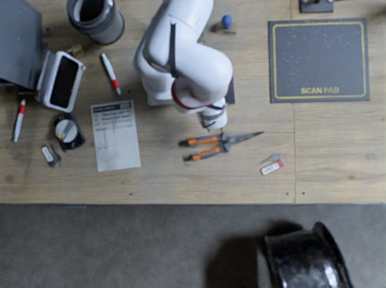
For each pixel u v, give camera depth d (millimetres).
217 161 980
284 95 962
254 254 1897
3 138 1046
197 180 985
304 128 958
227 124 979
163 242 1948
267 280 1887
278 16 971
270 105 969
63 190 1024
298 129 960
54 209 2016
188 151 989
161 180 995
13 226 2040
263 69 973
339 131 949
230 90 962
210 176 981
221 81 544
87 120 1020
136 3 1013
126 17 1015
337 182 946
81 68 1005
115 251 1974
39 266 2018
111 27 927
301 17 965
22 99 1043
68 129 993
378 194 934
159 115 999
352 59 945
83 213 1997
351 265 1843
